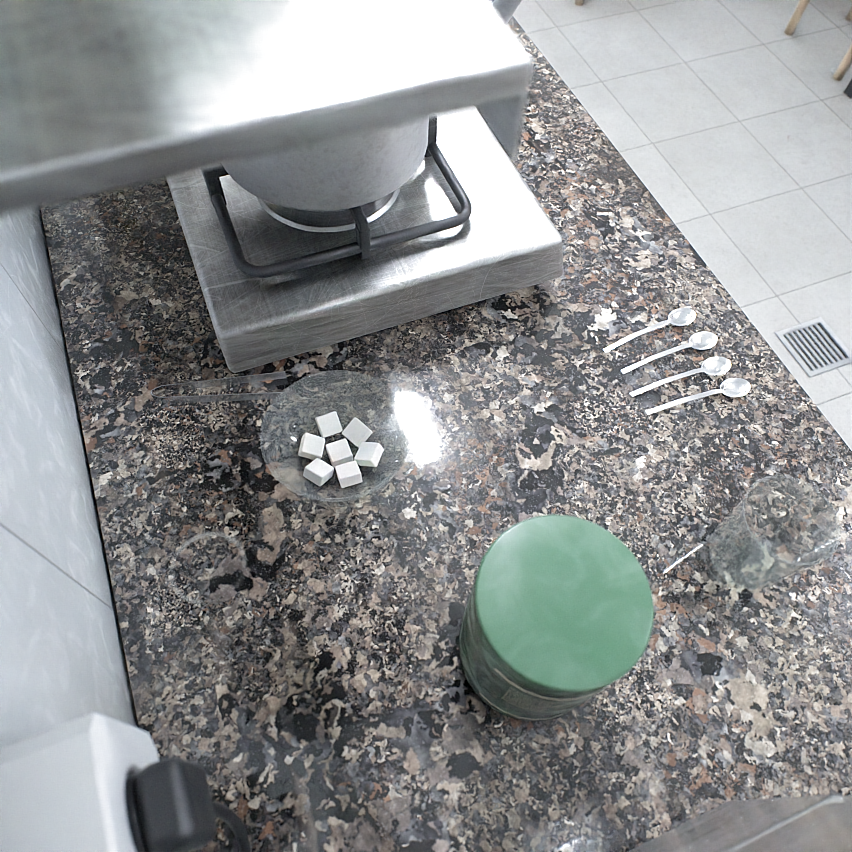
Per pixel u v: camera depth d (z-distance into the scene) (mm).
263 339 581
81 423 599
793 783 481
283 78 188
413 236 601
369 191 562
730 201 2077
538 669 384
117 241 703
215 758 476
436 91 193
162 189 741
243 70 189
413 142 561
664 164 2148
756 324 1850
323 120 187
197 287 677
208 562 543
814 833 292
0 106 178
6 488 399
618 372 646
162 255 696
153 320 656
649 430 616
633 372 646
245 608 527
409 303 615
